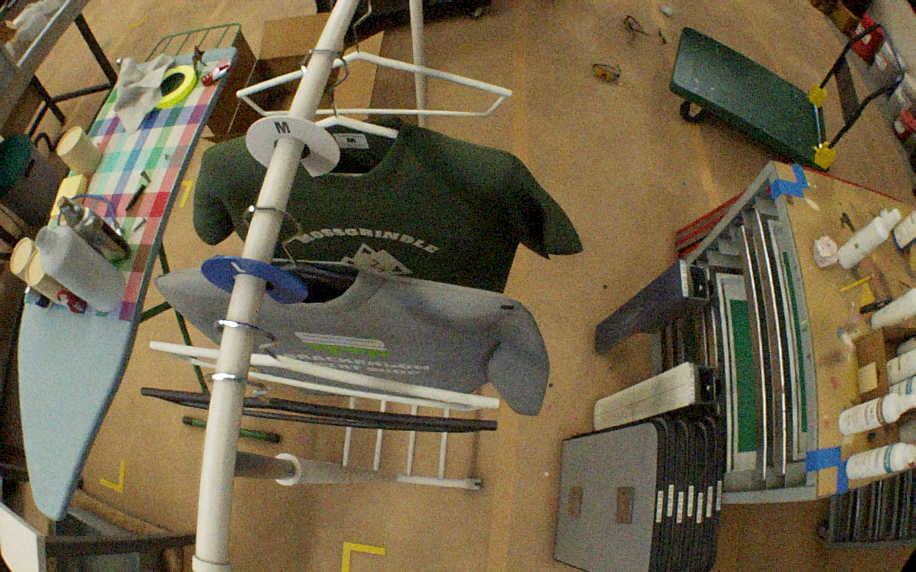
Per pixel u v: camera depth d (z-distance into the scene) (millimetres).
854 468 546
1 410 1193
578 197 1829
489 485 1418
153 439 1429
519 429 1489
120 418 1449
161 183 807
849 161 2011
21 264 632
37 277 621
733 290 1178
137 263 739
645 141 1956
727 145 1976
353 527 1355
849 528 1080
